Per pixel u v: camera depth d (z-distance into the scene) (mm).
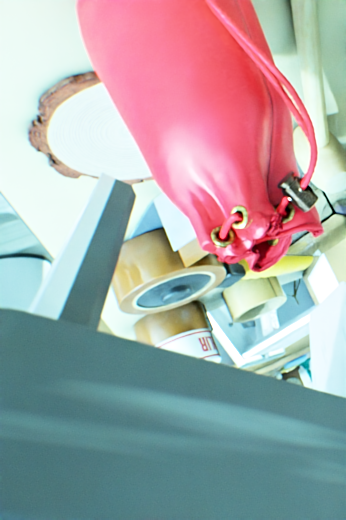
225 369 63
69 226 354
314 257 711
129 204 101
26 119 248
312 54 273
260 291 666
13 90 229
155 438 50
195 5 167
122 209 97
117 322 595
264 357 1329
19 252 1584
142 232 410
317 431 67
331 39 299
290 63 302
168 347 602
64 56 225
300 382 2398
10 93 229
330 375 129
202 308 667
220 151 160
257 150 165
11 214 1388
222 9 163
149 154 171
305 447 63
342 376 125
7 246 1523
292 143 185
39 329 50
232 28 163
